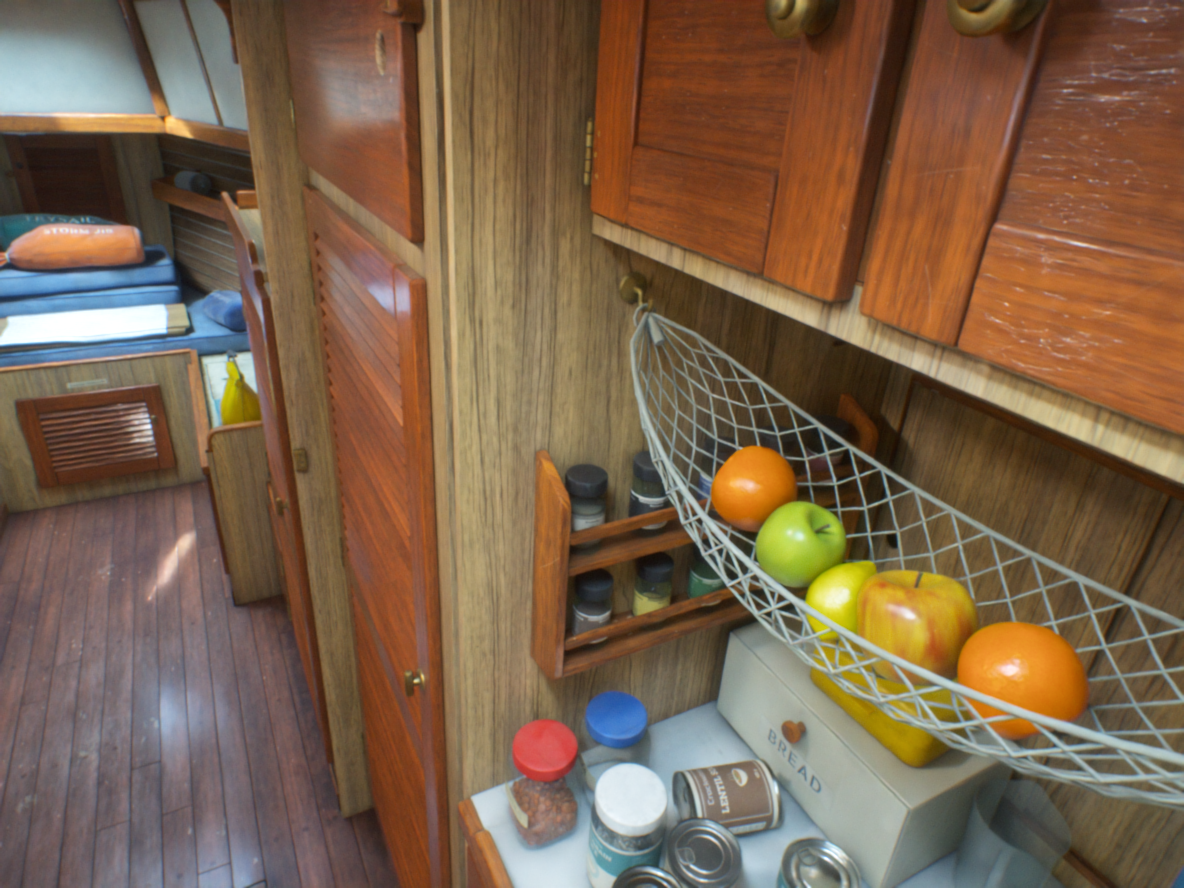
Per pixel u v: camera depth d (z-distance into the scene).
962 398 0.872
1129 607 0.759
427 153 0.644
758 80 0.443
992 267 0.327
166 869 1.729
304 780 1.959
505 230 0.637
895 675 0.465
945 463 0.912
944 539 0.932
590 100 0.624
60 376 2.858
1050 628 0.827
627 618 0.900
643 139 0.559
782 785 0.963
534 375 0.712
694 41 0.489
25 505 2.990
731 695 1.024
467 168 0.601
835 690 0.886
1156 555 0.729
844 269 0.407
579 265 0.685
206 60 2.225
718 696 1.089
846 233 0.398
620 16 0.549
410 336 0.732
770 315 0.822
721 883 0.733
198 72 2.290
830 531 0.556
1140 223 0.279
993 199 0.324
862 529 1.043
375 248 0.814
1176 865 0.759
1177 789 0.747
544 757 0.833
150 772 1.957
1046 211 0.309
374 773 1.633
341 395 1.185
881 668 0.471
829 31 0.384
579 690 0.938
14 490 2.949
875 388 0.960
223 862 1.750
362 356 0.993
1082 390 0.302
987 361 0.339
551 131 0.620
